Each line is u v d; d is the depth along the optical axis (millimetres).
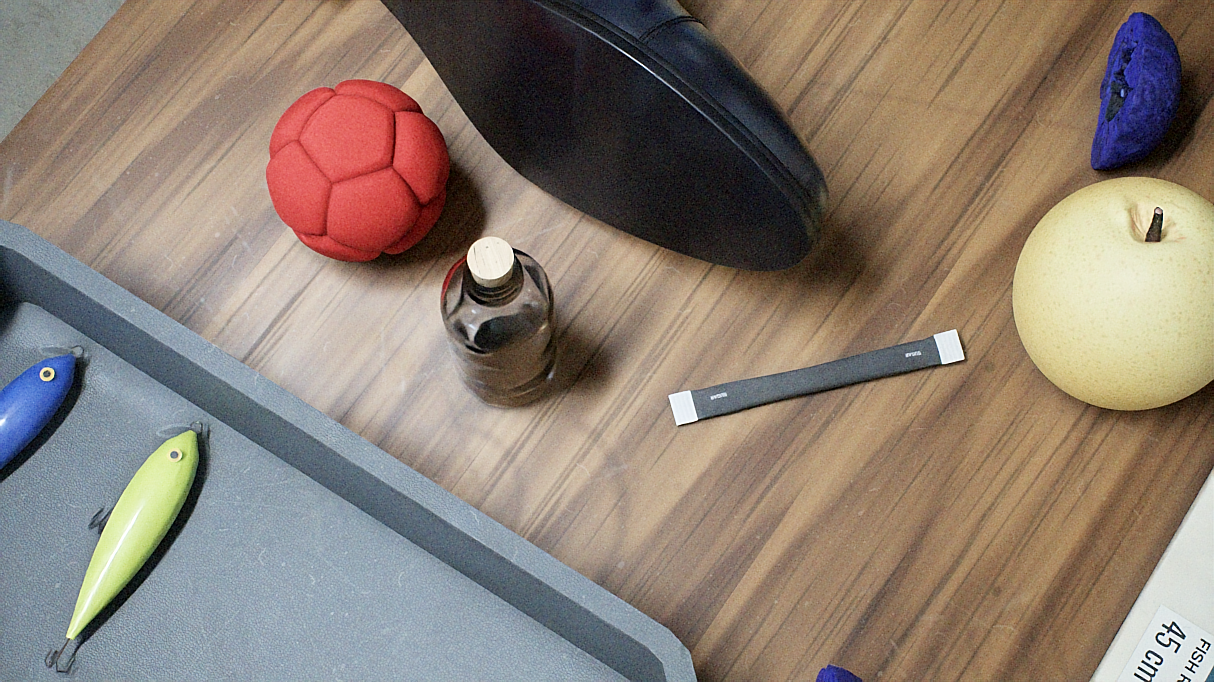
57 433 728
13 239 705
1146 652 693
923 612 710
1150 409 737
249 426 709
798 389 733
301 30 791
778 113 680
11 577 709
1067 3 797
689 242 718
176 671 698
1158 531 721
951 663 704
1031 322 703
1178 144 775
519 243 759
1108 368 685
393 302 751
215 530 716
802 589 713
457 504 672
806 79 784
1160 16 795
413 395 738
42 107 779
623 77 676
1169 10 796
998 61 788
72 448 726
